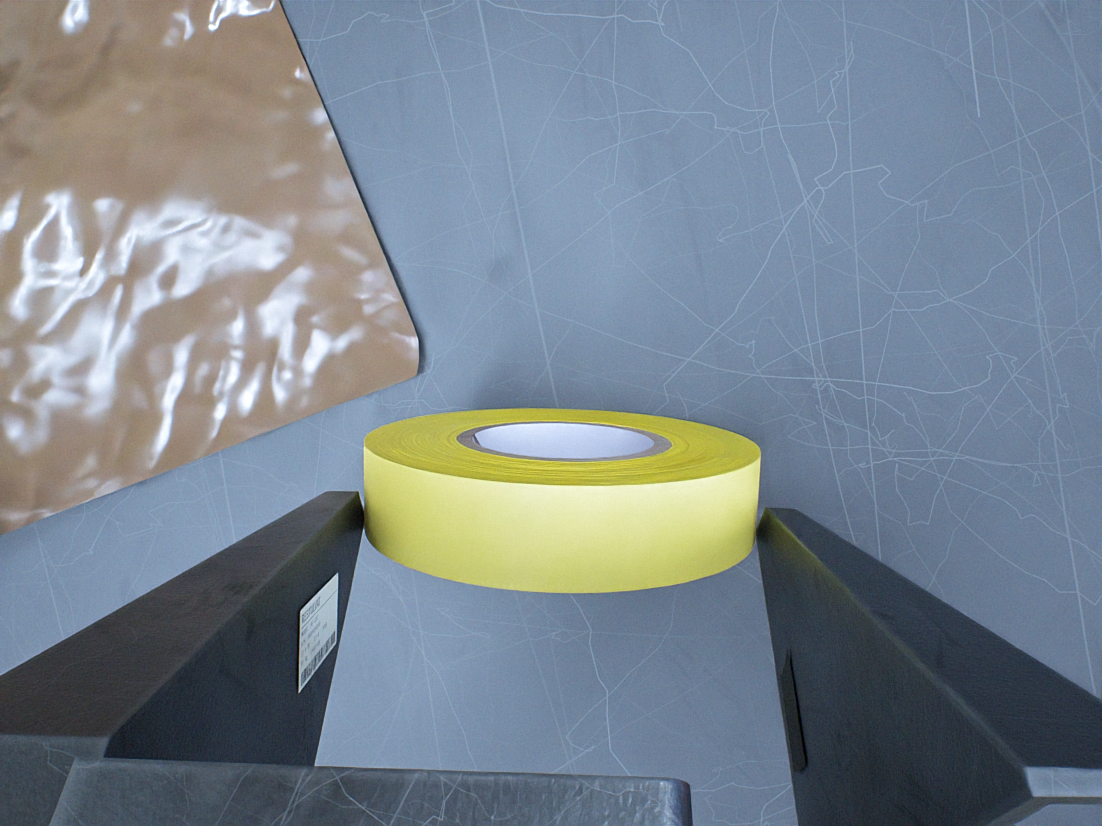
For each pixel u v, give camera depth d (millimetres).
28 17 219
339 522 153
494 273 219
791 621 149
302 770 68
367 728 240
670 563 145
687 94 208
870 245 209
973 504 215
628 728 233
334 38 215
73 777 67
